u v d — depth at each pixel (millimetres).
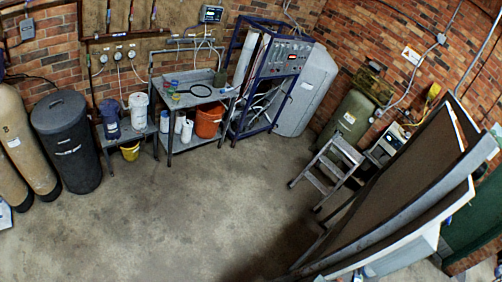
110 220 1585
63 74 1229
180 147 2177
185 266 1561
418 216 404
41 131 989
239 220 2045
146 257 1495
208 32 1932
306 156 3061
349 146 2219
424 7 1696
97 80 1507
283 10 2328
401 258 423
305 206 2414
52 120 1049
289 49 2003
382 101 2248
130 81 1763
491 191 1623
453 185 326
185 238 1741
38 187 1226
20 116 878
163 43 1705
